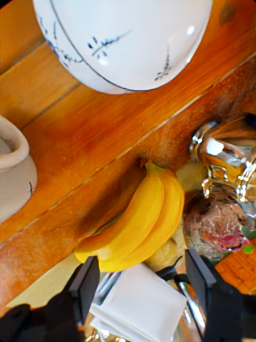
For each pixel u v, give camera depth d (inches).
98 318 11.16
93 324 11.00
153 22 2.39
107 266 8.24
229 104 9.35
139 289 11.77
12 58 4.79
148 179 6.81
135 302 11.48
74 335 2.20
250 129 7.03
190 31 2.74
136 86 3.58
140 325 11.45
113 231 6.78
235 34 7.22
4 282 9.61
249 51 8.00
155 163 9.44
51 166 7.00
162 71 3.36
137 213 6.27
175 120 8.38
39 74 5.22
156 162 9.43
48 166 6.95
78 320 3.31
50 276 11.07
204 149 8.06
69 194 8.18
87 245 7.70
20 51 4.78
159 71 3.30
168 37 2.62
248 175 6.60
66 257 10.61
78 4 2.36
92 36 2.64
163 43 2.67
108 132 7.25
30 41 4.74
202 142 8.28
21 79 5.10
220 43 7.16
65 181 7.67
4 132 4.59
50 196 7.77
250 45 7.84
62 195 8.02
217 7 6.31
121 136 7.62
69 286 3.70
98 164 7.92
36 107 5.65
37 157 6.56
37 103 5.60
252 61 8.39
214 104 8.88
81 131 6.73
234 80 8.57
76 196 8.39
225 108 9.39
